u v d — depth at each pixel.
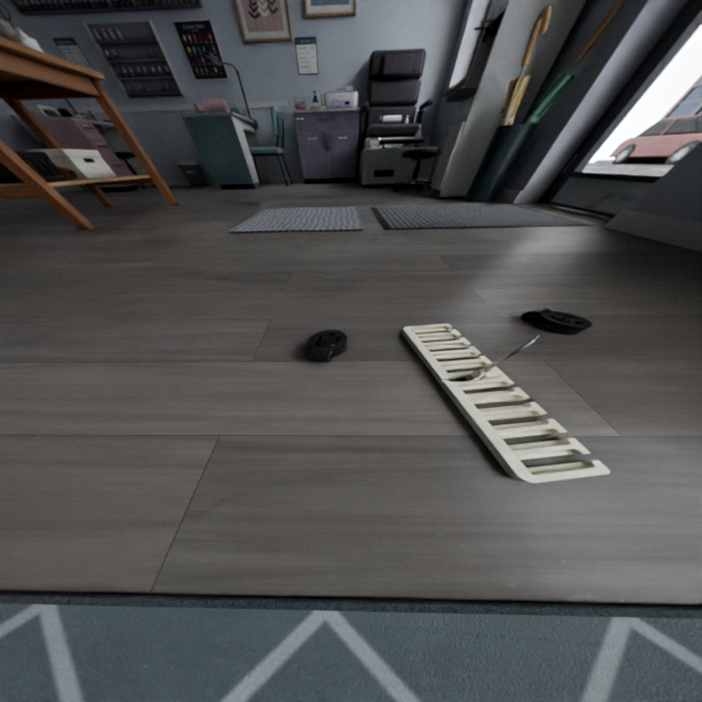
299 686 0.141
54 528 0.209
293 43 2.290
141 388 0.338
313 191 2.450
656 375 0.336
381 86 2.460
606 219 1.119
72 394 0.332
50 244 0.986
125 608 0.167
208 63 2.404
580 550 0.190
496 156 1.395
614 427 0.274
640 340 0.399
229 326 0.461
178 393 0.329
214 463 0.251
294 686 0.141
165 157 3.164
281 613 0.164
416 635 0.155
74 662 0.149
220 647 0.153
